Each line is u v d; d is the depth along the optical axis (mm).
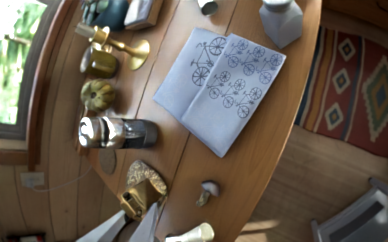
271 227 824
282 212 809
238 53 249
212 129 261
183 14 341
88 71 385
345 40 696
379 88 583
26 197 450
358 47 653
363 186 589
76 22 474
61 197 619
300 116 821
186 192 292
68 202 658
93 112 484
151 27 393
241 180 244
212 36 286
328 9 748
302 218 744
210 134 261
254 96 230
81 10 468
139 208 169
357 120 654
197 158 287
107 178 430
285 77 225
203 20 311
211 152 275
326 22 761
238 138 254
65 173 622
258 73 233
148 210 164
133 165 336
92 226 829
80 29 258
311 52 207
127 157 386
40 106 456
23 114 459
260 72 232
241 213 237
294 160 820
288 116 219
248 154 244
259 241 843
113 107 439
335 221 553
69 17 434
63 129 573
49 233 559
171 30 354
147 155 350
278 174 855
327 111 748
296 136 829
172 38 349
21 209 422
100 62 391
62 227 636
